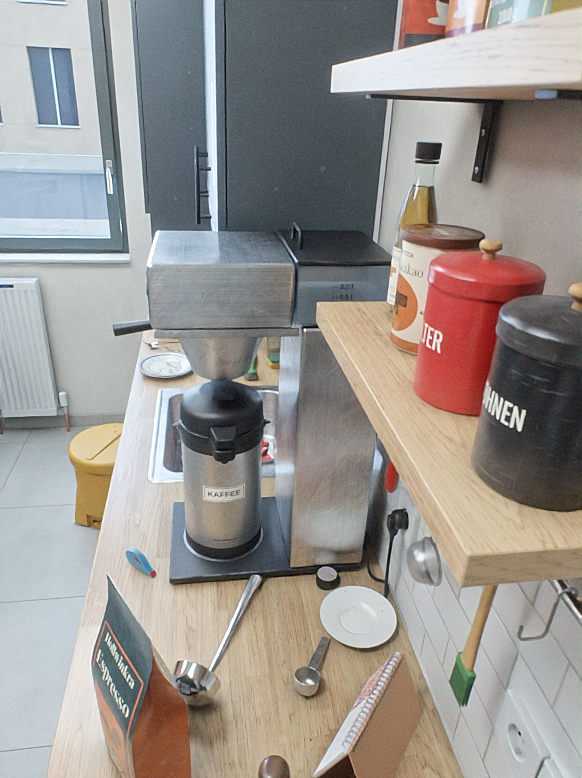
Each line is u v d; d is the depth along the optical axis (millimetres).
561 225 604
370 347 729
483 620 656
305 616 1104
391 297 819
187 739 780
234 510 1151
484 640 782
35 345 3095
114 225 3049
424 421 562
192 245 977
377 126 1116
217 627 1073
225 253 935
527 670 677
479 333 536
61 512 2735
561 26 278
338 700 951
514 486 447
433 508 454
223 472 1102
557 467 425
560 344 388
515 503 450
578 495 437
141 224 2982
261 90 1058
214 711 926
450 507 443
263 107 1072
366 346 732
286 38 1027
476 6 568
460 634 857
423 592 1000
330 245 1001
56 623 2163
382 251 976
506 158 707
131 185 2890
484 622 658
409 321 698
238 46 1022
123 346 3269
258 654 1024
